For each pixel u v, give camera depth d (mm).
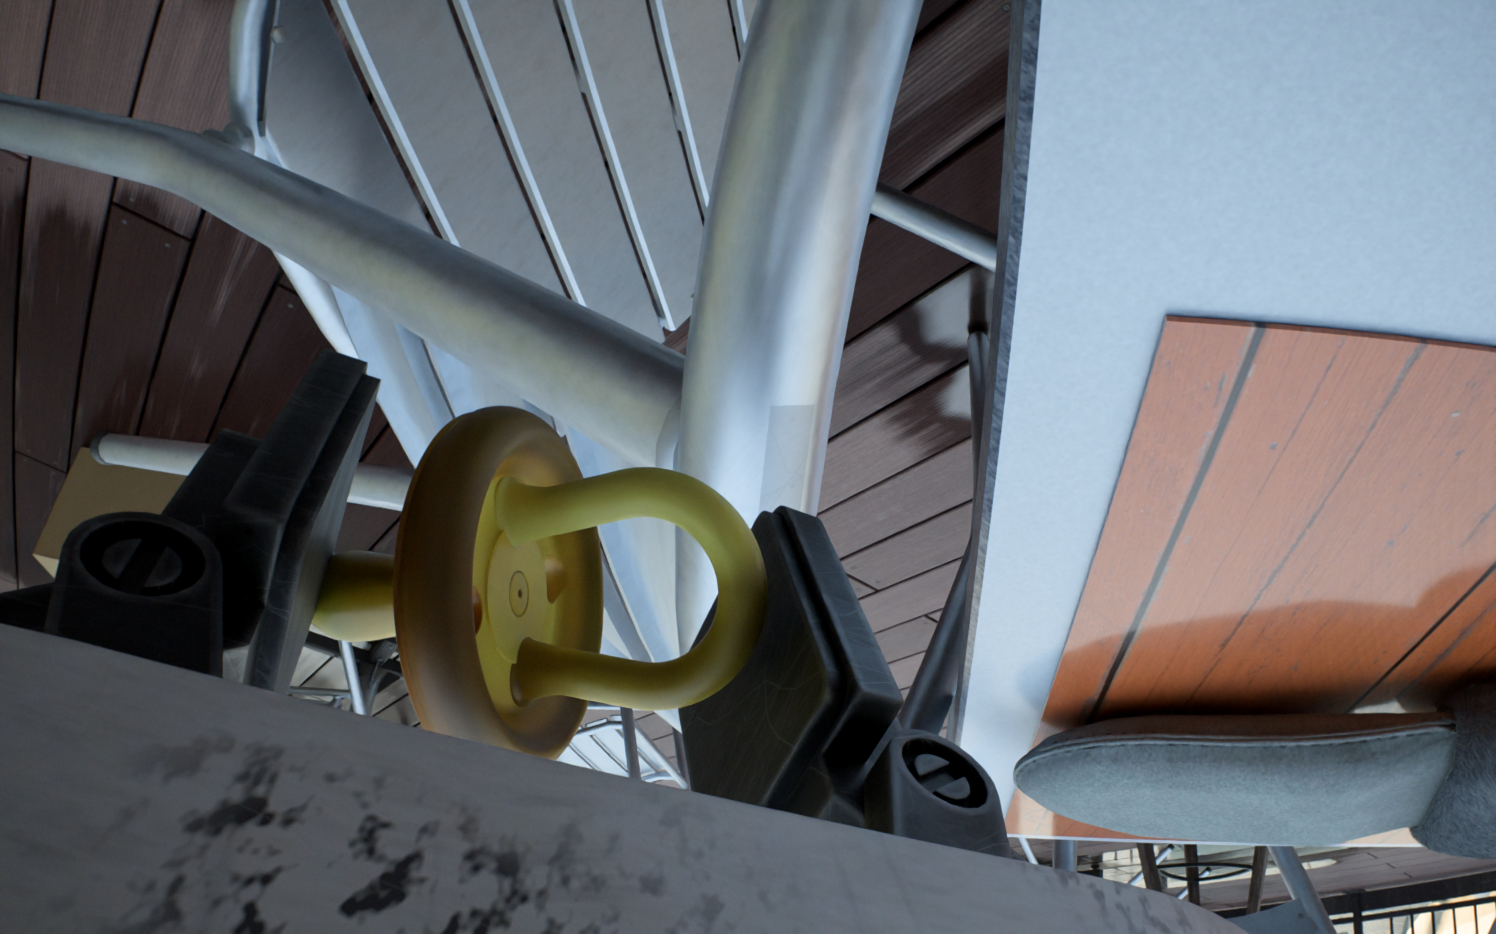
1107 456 293
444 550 90
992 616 399
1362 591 343
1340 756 403
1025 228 217
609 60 502
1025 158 200
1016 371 263
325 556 100
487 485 95
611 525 275
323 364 94
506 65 447
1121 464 296
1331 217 199
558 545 123
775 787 97
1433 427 254
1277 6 156
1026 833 706
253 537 70
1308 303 224
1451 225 193
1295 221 202
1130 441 283
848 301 166
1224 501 303
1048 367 260
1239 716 439
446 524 91
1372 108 171
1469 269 203
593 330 209
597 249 581
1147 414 269
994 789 92
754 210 151
